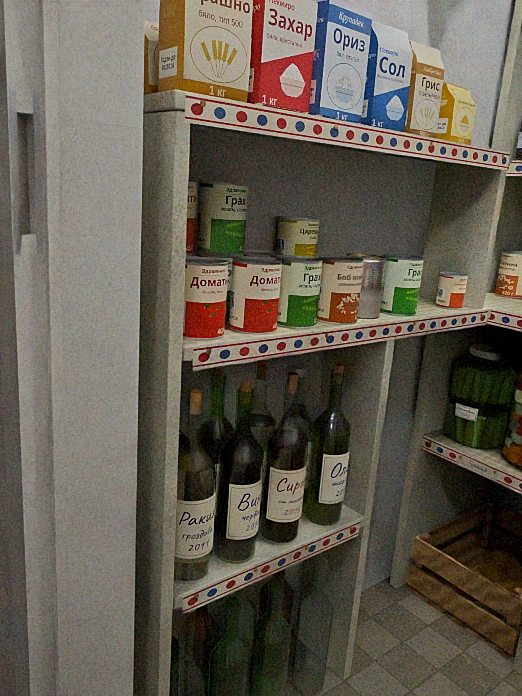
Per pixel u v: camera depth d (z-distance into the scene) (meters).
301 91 0.819
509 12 1.337
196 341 0.820
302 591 1.338
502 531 1.797
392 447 1.474
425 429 1.466
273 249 1.075
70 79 0.589
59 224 0.607
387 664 1.313
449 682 1.276
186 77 0.705
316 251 1.036
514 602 1.324
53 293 0.621
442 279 1.210
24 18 0.550
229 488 0.944
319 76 0.840
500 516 1.727
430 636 1.407
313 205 1.110
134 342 0.708
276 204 1.054
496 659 1.350
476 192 1.208
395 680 1.271
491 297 1.413
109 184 0.641
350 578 1.208
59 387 0.651
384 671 1.293
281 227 1.015
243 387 0.928
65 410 0.674
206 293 0.808
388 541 1.572
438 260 1.296
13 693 0.870
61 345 0.640
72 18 0.576
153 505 0.861
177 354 0.786
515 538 1.766
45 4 0.549
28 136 0.593
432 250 1.306
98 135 0.620
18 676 0.780
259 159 1.007
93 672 0.793
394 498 1.538
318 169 1.096
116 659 0.813
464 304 1.257
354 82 0.880
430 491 1.557
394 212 1.259
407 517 1.516
